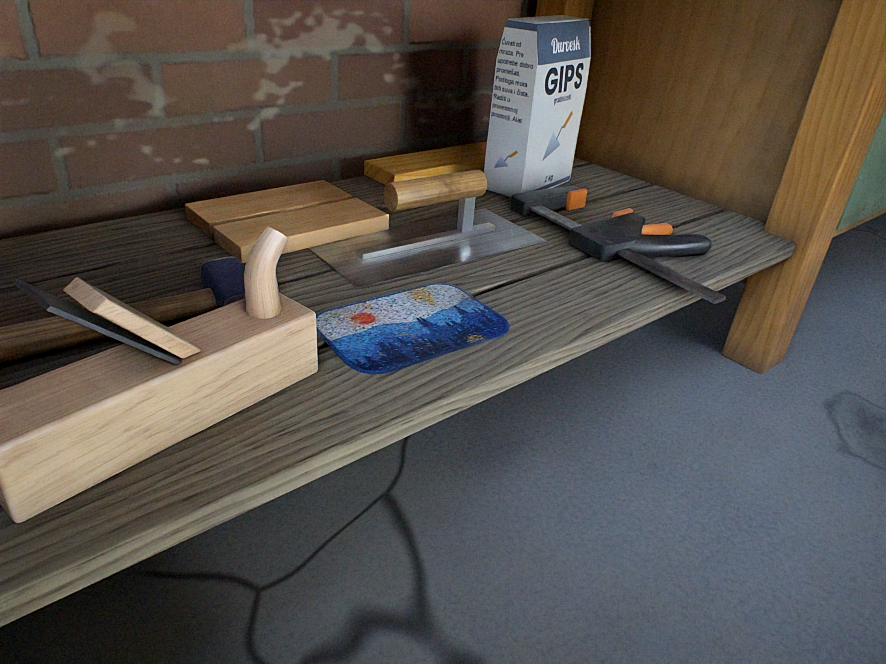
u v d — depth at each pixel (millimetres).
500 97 925
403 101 1085
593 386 944
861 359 1062
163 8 800
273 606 604
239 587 619
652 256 827
